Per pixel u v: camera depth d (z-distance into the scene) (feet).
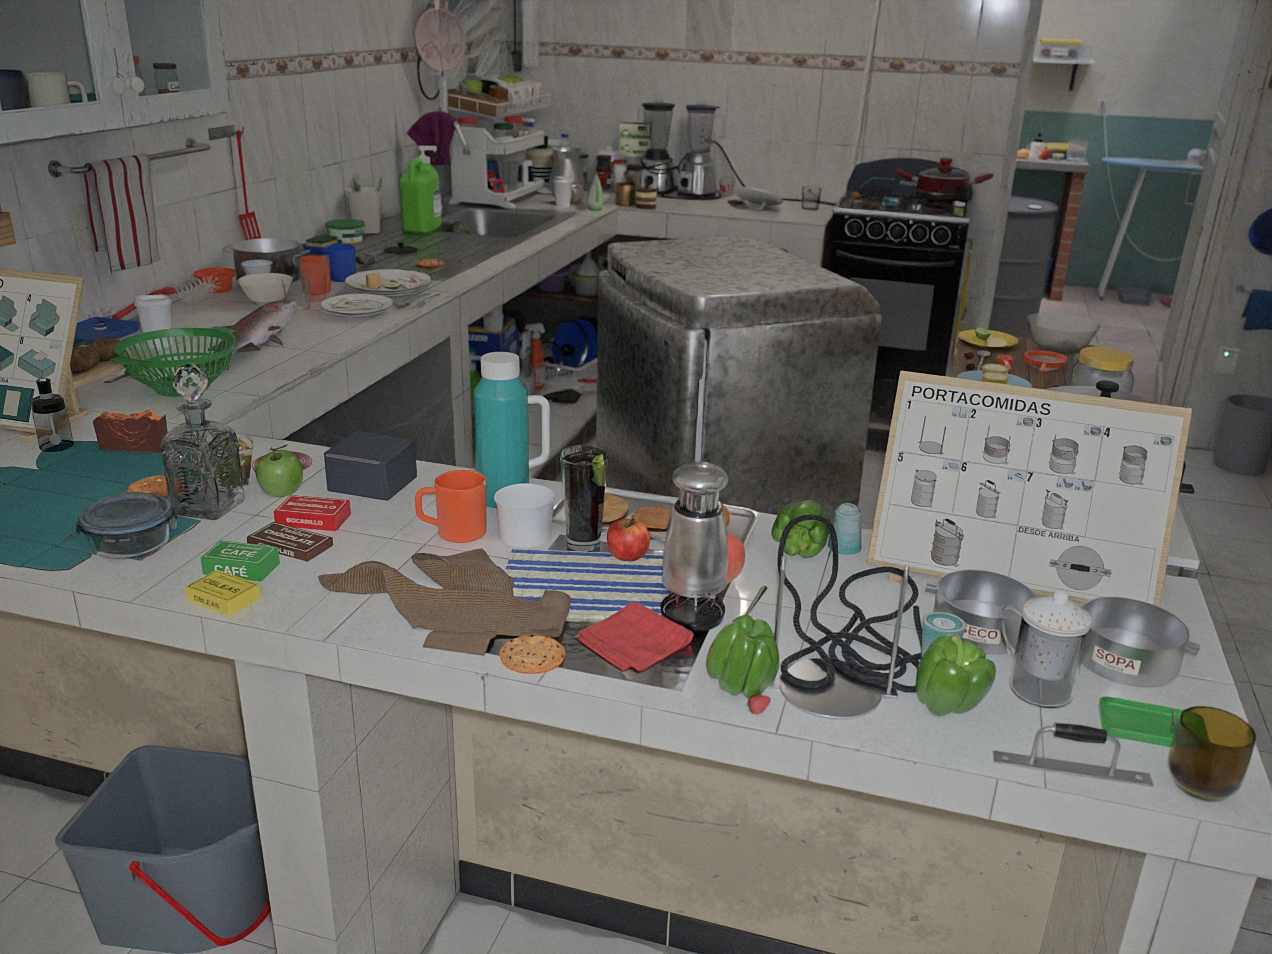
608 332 11.441
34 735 8.150
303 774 5.374
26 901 7.284
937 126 14.767
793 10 14.721
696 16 15.104
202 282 10.035
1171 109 22.260
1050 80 22.678
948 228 13.699
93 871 6.667
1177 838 3.983
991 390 5.464
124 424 6.580
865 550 5.763
